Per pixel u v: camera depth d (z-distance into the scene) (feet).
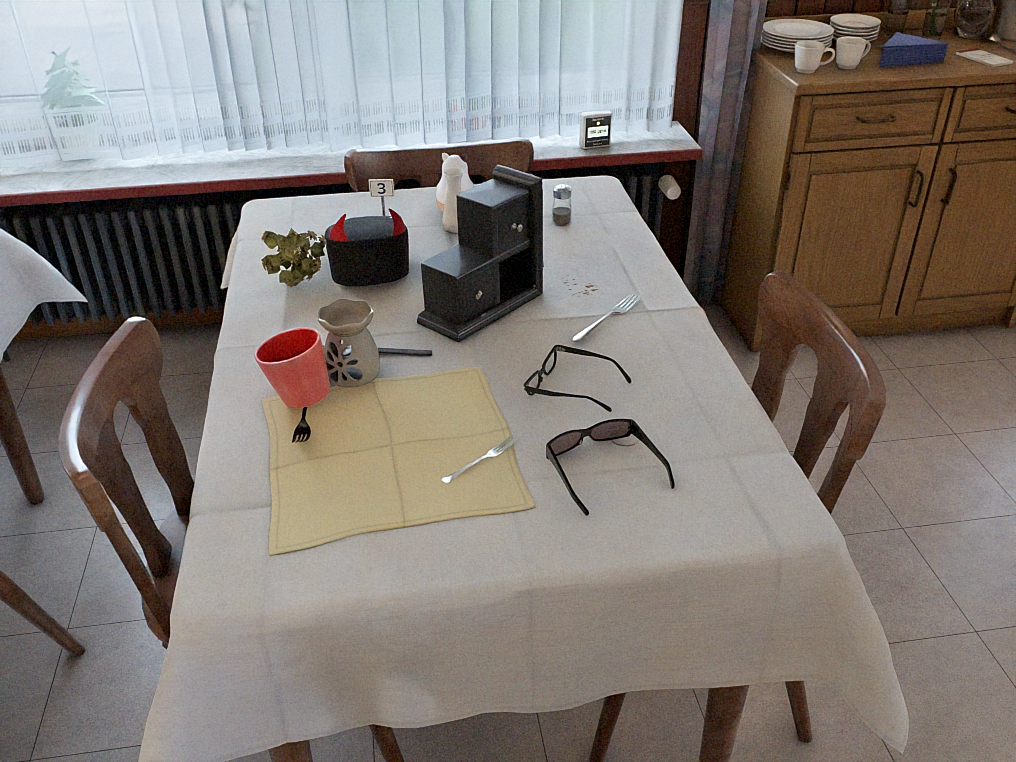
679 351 5.400
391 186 6.656
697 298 10.806
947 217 9.235
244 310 5.803
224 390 5.112
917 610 7.021
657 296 5.912
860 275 9.465
